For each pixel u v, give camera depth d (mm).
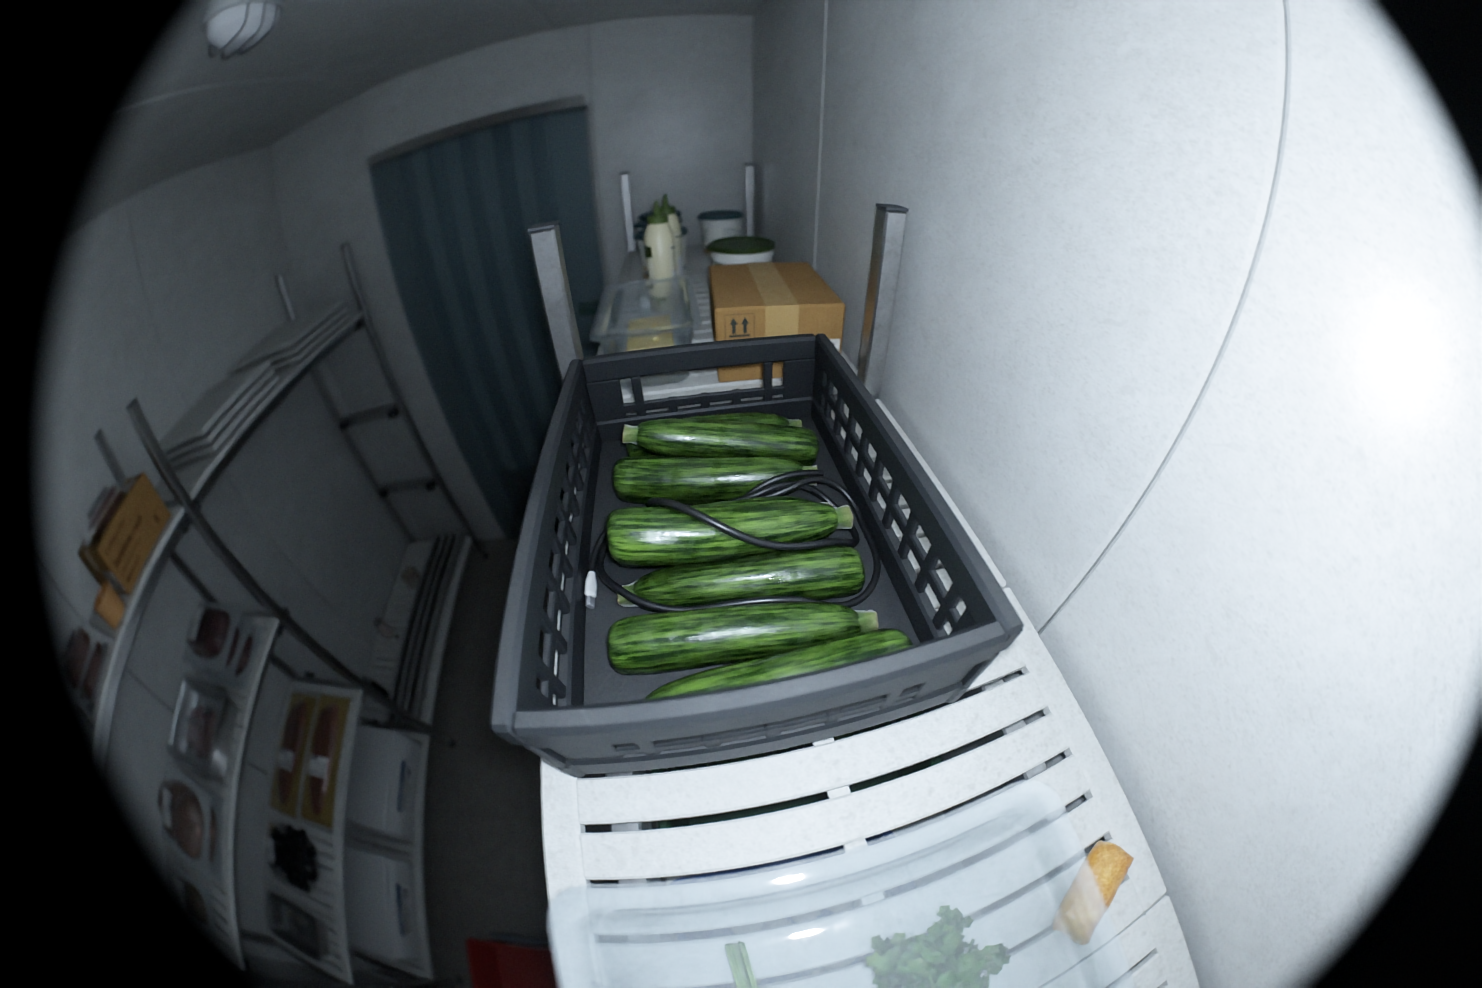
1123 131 191
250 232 700
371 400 1497
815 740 274
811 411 575
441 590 1636
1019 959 136
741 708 192
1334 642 93
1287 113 74
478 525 2104
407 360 1458
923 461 533
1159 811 190
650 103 1160
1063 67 212
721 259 876
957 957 134
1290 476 134
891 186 524
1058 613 342
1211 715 171
